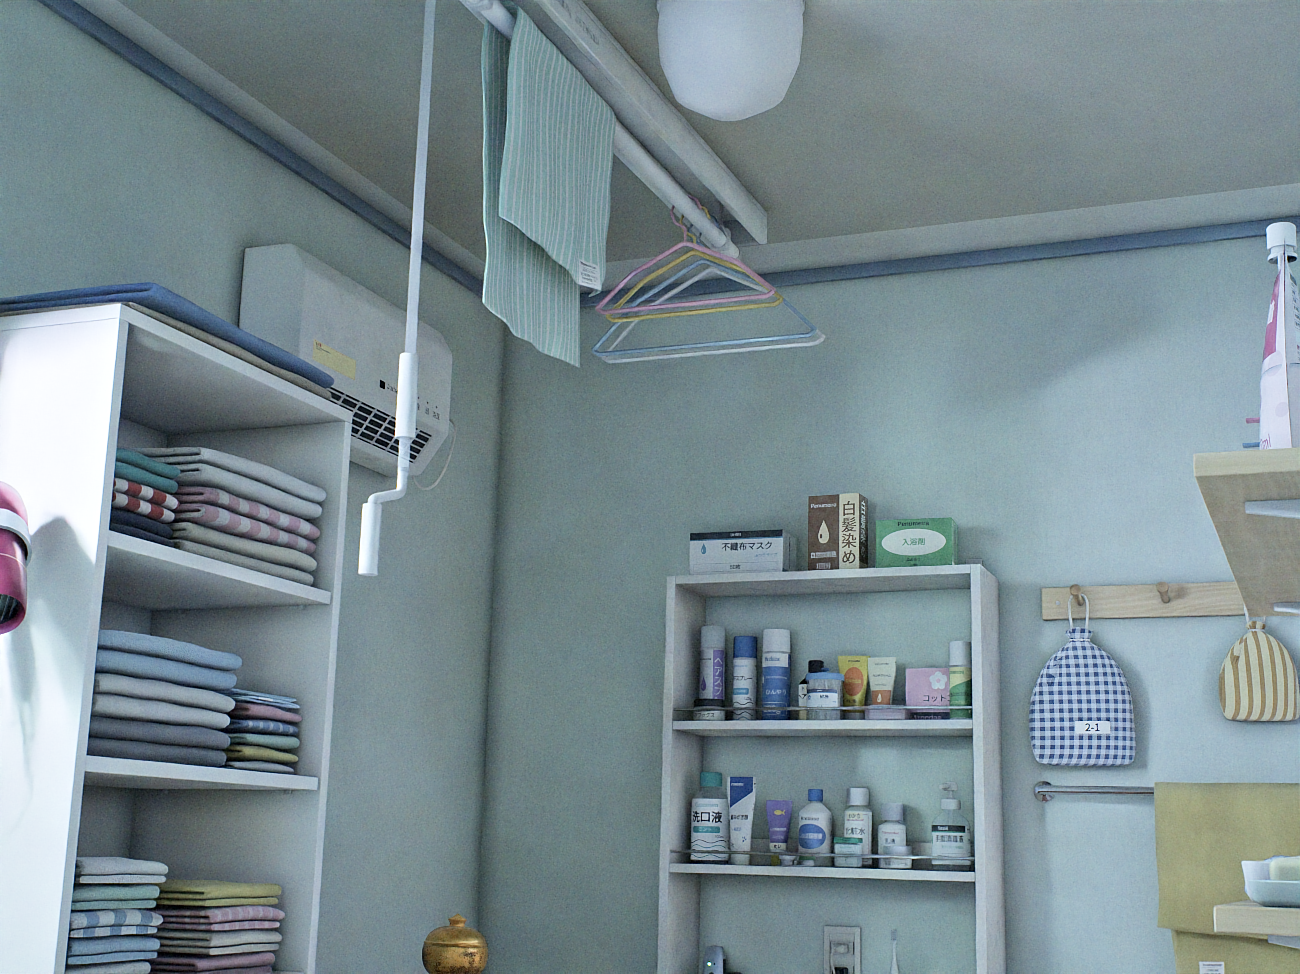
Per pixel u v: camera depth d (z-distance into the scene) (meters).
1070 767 3.293
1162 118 2.926
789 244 3.562
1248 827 3.065
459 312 3.764
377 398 3.156
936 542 3.330
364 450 3.217
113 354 2.160
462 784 3.656
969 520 3.469
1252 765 3.173
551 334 2.599
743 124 2.990
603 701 3.684
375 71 2.827
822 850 3.343
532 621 3.788
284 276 2.971
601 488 3.794
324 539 2.625
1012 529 3.432
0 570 1.960
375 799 3.325
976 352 3.538
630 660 3.681
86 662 2.077
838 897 3.407
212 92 2.923
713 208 3.343
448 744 3.608
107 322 2.175
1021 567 3.409
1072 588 3.280
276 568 2.500
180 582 2.416
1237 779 3.178
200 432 2.756
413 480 3.467
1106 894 3.221
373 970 3.285
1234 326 3.354
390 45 2.735
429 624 3.561
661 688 3.641
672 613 3.465
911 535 3.349
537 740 3.723
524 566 3.825
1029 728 3.290
